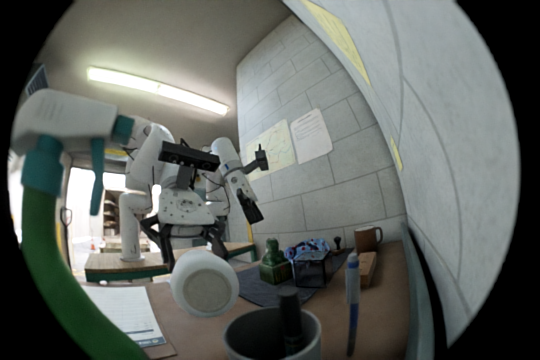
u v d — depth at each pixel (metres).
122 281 1.170
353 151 0.614
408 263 0.181
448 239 0.063
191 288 0.107
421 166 0.137
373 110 0.488
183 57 1.351
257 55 1.335
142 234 4.305
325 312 0.177
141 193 4.912
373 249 0.372
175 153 0.234
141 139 0.357
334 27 0.198
